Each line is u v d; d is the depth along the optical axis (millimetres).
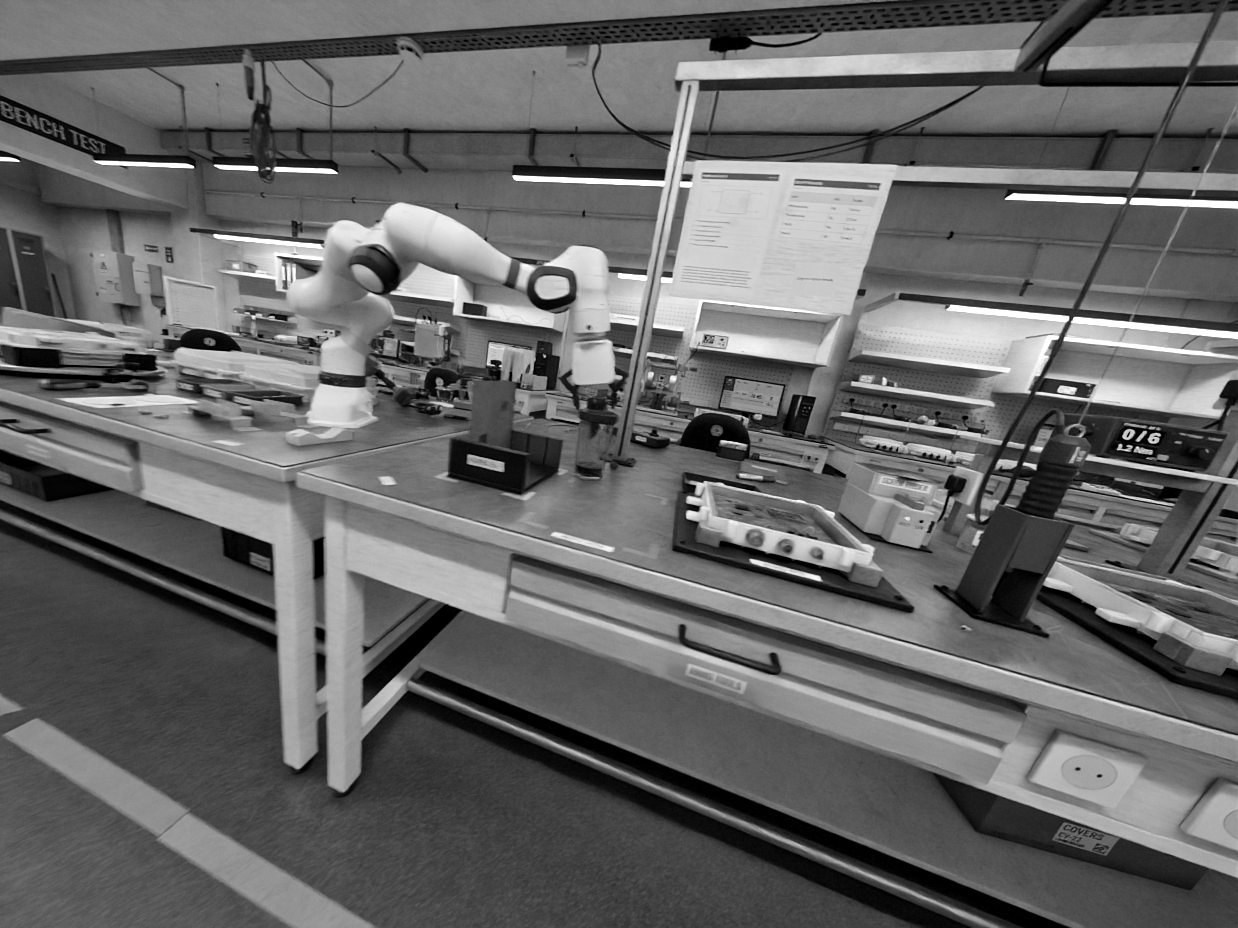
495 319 3881
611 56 2394
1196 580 895
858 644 471
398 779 961
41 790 831
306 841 818
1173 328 2444
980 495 635
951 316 3159
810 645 517
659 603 558
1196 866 814
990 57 763
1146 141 2323
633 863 870
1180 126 2241
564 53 2429
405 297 4285
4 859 725
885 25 1153
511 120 3203
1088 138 2385
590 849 882
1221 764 422
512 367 3517
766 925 803
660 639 573
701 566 565
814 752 1015
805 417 3209
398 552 698
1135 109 2179
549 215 3747
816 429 3606
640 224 3537
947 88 2238
